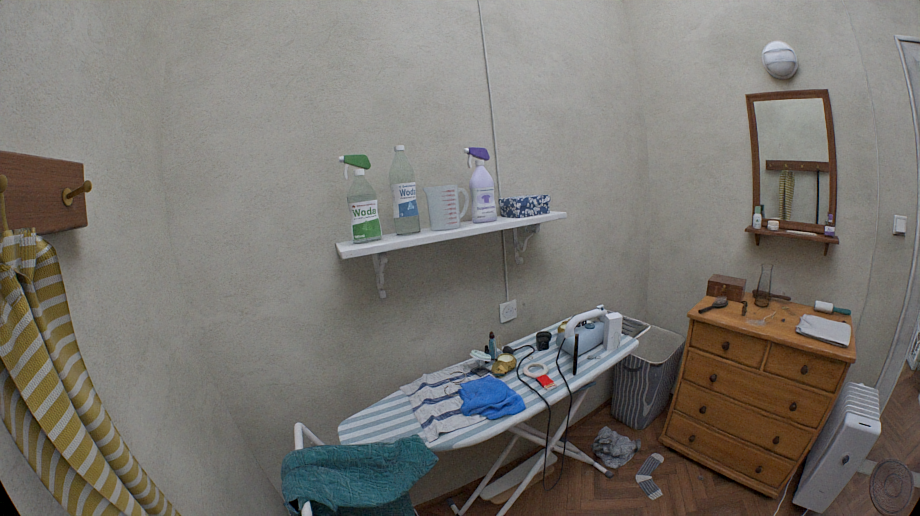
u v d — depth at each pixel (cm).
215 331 73.4
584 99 134.4
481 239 115.1
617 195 153.2
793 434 61.7
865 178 52.7
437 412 83.5
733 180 120.8
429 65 97.0
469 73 104.5
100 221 31.4
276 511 72.0
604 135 143.6
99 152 30.2
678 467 110.9
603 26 138.6
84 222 23.7
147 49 42.1
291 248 83.8
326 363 92.0
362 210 82.3
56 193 16.3
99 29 19.9
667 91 143.3
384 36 88.0
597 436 152.3
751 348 87.6
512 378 97.4
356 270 94.3
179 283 66.3
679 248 157.8
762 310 97.4
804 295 89.0
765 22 76.9
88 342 22.6
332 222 89.1
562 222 134.5
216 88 65.7
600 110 140.7
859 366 53.2
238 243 75.7
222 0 59.1
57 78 12.8
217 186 70.7
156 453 30.1
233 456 64.0
